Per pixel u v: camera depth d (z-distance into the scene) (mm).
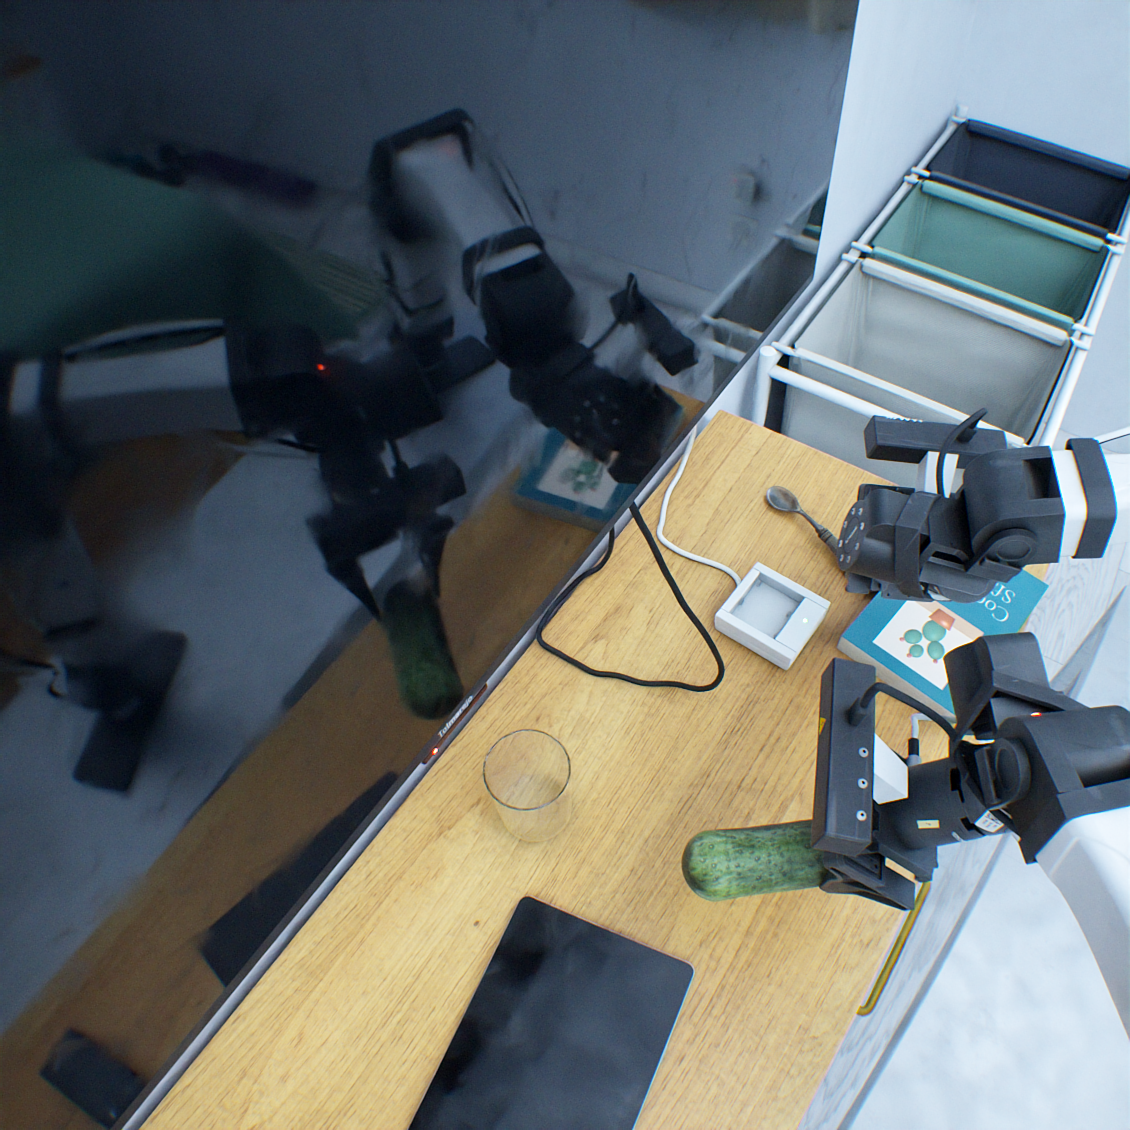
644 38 338
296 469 282
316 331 262
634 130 366
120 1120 352
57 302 184
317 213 240
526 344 372
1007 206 1376
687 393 569
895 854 552
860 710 516
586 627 920
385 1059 670
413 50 240
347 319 271
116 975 307
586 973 702
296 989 706
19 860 242
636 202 397
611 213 382
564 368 411
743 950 714
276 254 234
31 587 210
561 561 511
